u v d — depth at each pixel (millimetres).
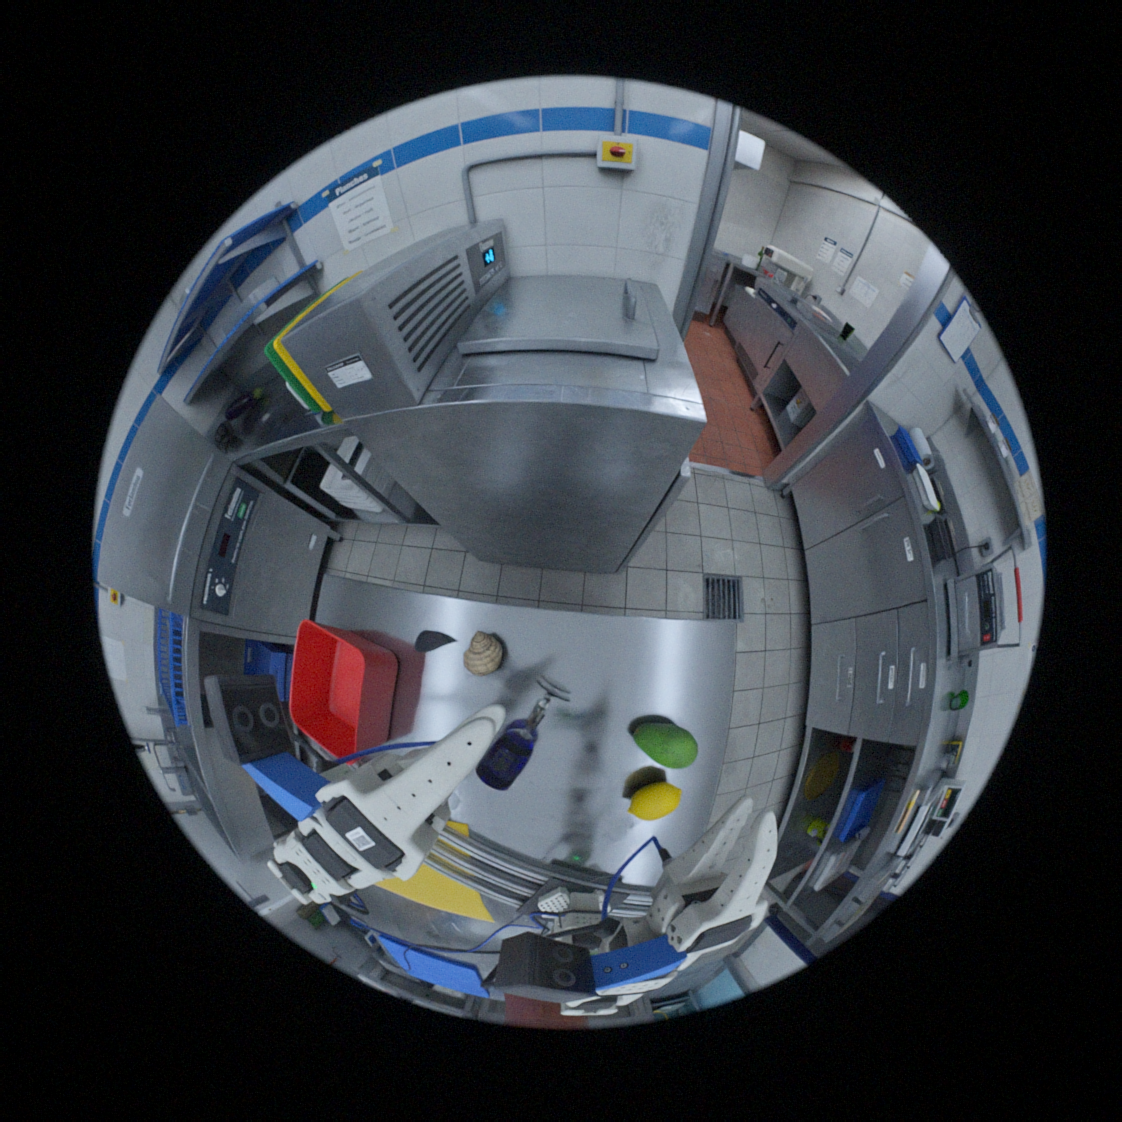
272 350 263
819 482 1040
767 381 1389
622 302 414
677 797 238
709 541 1346
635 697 325
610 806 274
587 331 366
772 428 1633
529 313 393
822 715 793
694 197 229
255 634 695
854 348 869
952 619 277
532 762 297
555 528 794
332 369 247
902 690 399
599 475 516
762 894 517
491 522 792
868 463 686
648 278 528
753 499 1430
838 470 889
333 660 322
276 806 548
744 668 1141
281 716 71
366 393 310
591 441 423
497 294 438
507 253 473
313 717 253
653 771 290
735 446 1553
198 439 285
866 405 614
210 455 355
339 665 324
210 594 432
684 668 335
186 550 305
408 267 199
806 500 1155
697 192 210
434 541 1350
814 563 1080
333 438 516
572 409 359
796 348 1002
